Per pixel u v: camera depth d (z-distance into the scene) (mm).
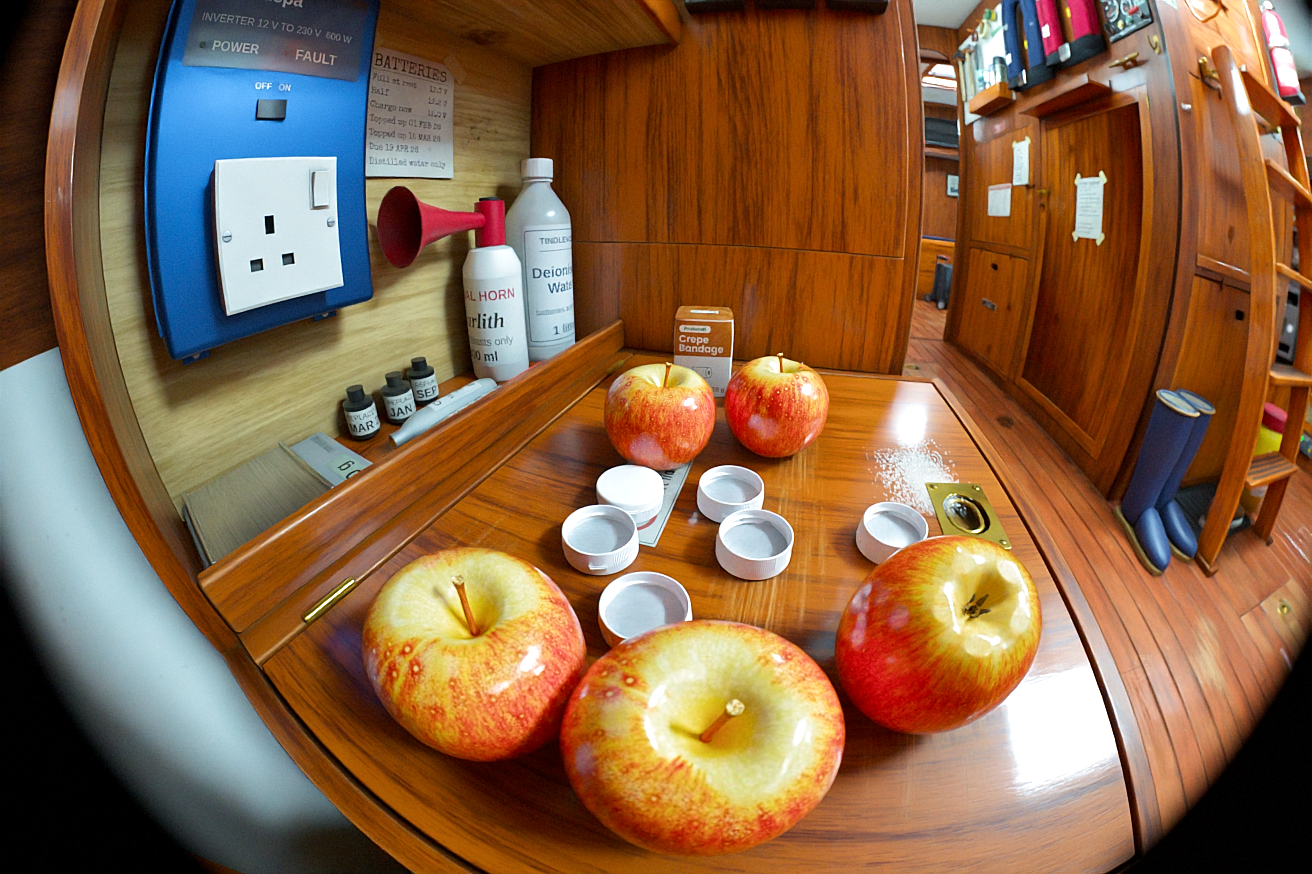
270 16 121
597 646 138
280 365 223
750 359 493
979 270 1702
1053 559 139
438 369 401
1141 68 400
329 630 110
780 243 448
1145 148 480
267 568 108
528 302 458
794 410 256
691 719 70
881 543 173
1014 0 864
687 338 380
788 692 69
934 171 3466
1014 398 1263
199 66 89
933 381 414
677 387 258
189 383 144
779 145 420
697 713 71
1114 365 678
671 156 461
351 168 223
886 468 262
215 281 136
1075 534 545
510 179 486
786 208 436
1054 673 75
